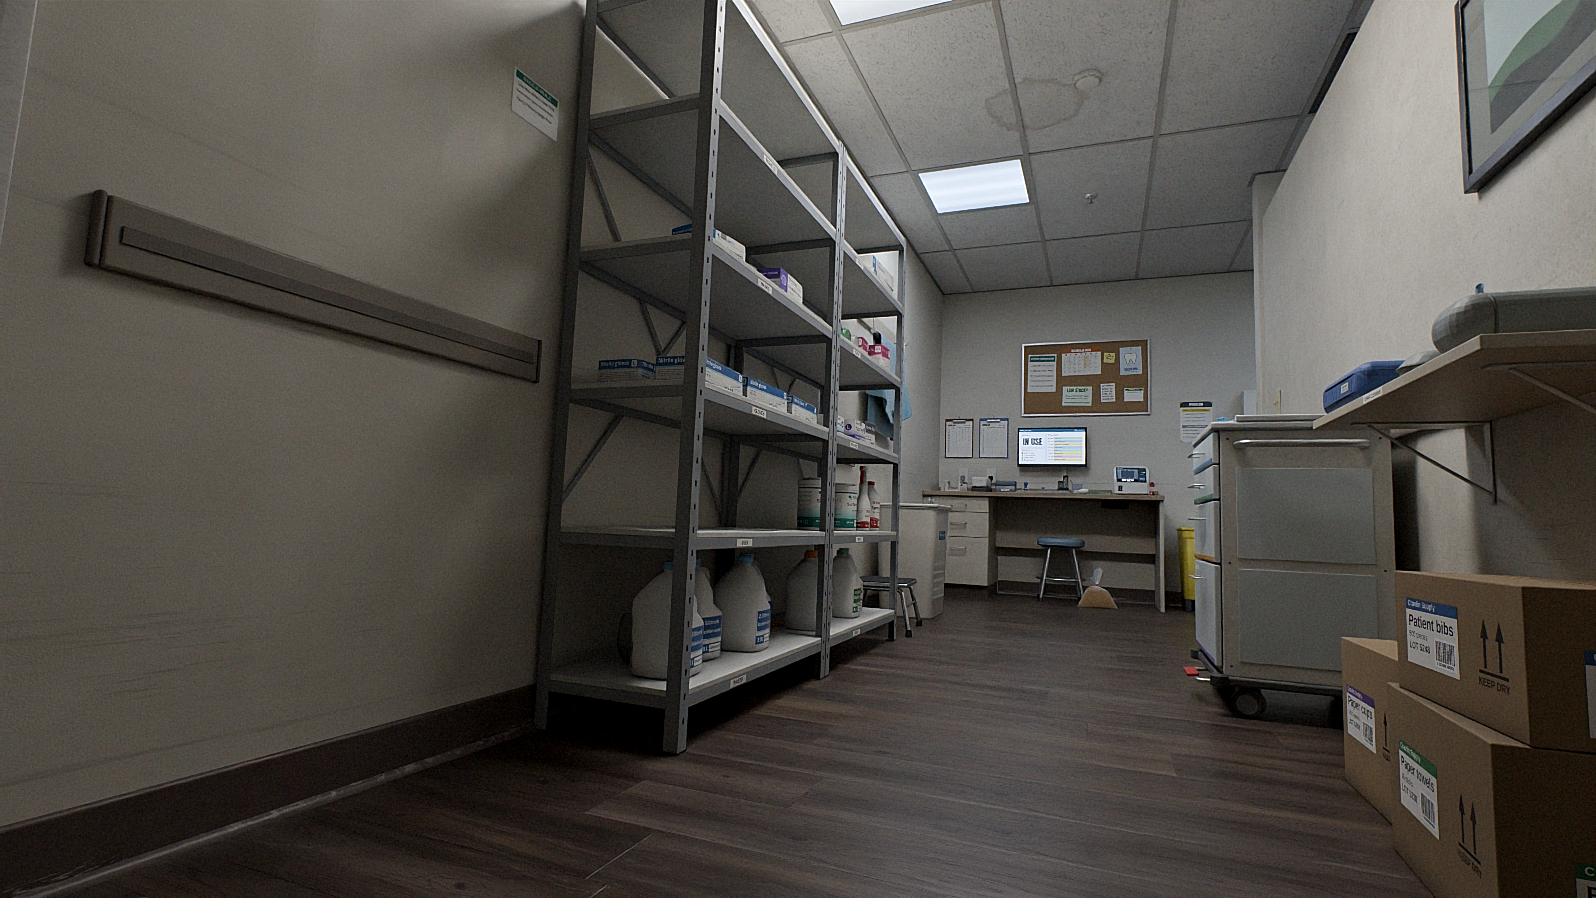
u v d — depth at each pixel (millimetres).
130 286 1005
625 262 1859
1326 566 2027
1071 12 2748
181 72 1061
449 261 1497
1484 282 1631
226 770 1106
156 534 1032
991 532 5427
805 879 1038
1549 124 1383
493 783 1354
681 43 2005
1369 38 2329
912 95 3319
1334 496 2036
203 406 1086
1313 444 2013
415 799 1267
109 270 984
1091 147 3700
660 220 2214
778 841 1157
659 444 2208
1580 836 847
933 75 3166
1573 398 1069
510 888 982
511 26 1655
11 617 895
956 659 2799
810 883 1027
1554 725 867
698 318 1647
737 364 2617
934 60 3063
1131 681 2512
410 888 972
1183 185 4073
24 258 906
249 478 1145
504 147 1635
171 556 1049
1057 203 4359
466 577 1536
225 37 1114
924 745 1691
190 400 1071
